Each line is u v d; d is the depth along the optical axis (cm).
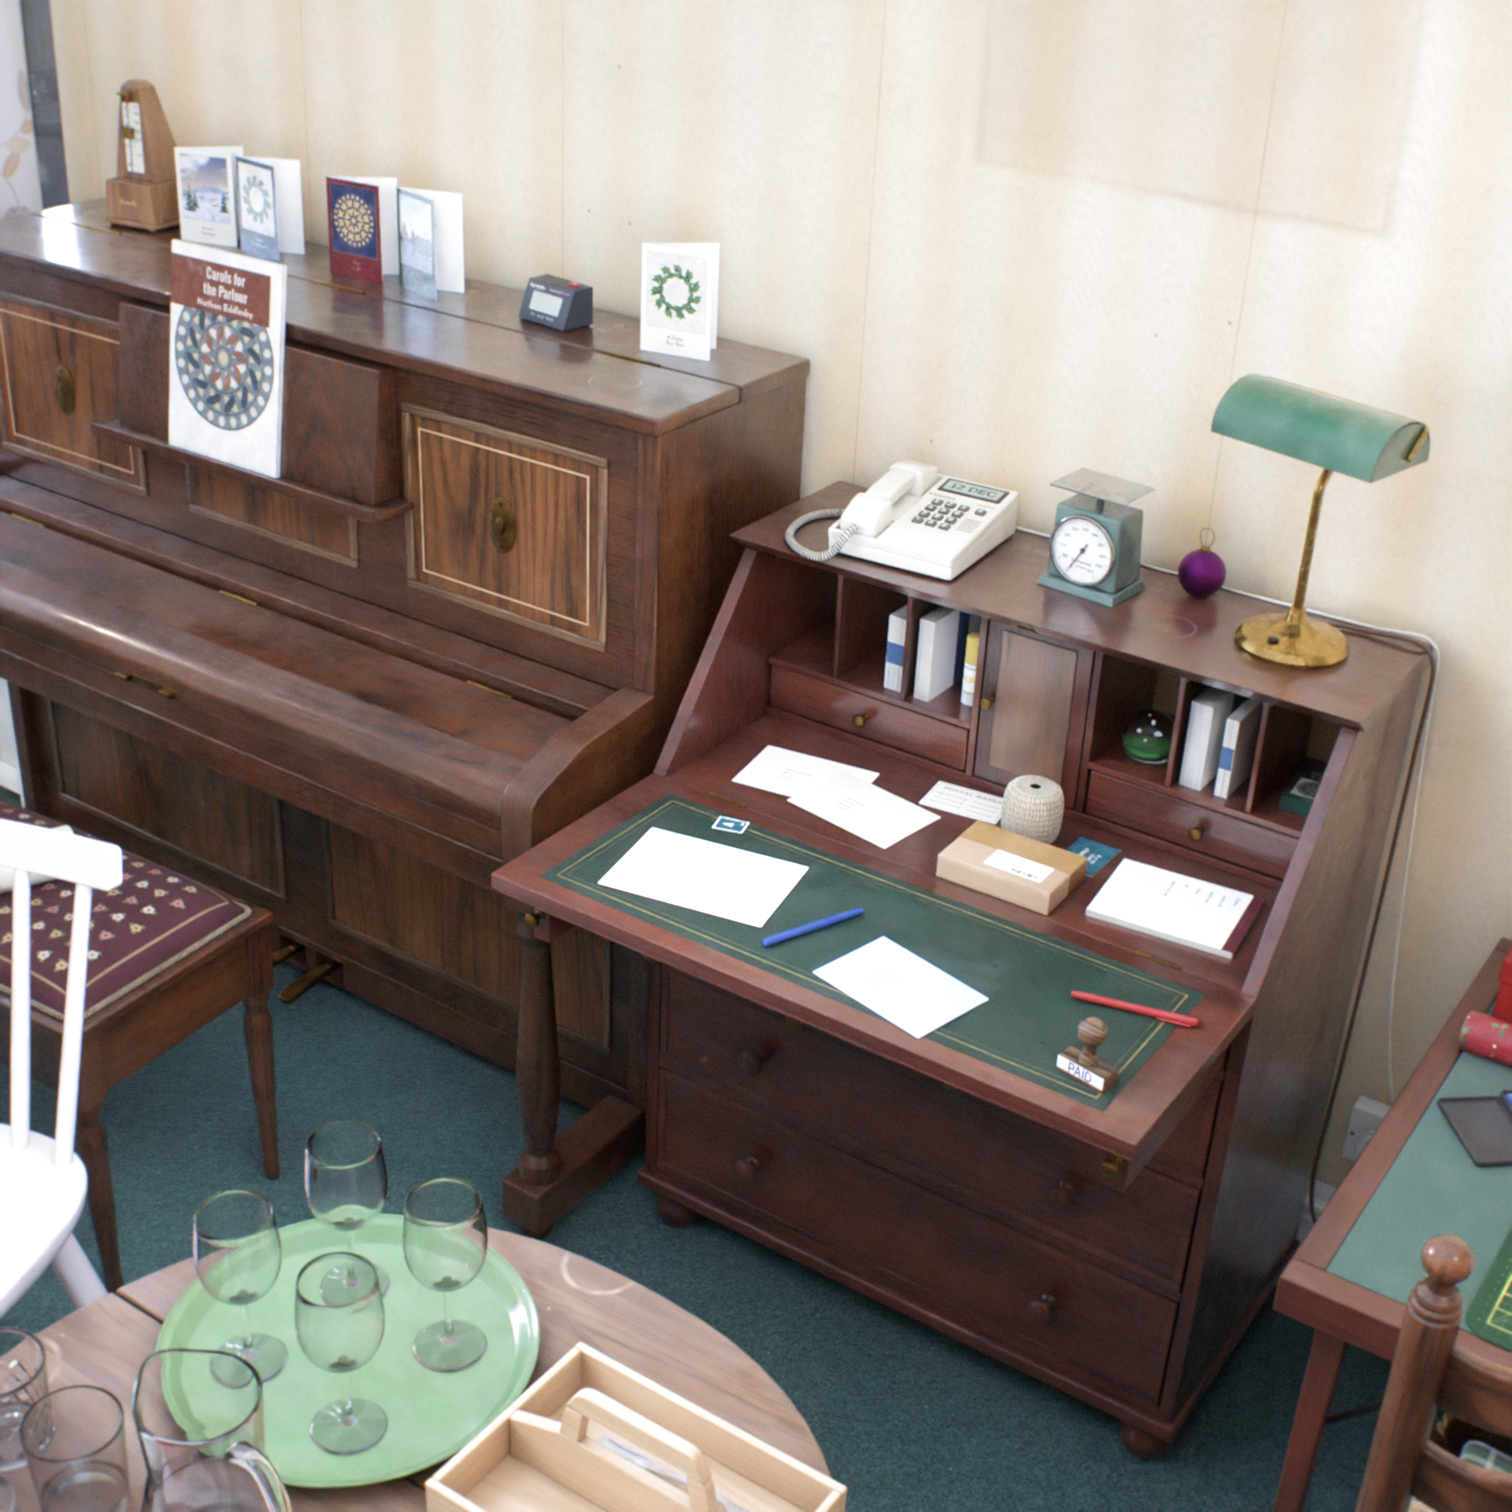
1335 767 224.9
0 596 306.7
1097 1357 256.4
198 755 291.0
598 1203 301.1
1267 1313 286.0
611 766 266.4
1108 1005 219.1
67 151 353.5
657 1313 180.6
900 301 268.9
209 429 294.0
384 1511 159.1
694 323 272.5
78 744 358.1
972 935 231.1
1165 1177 238.9
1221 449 250.7
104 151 347.9
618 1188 304.3
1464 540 237.2
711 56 271.2
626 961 296.7
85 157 351.3
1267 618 240.8
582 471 263.2
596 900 234.4
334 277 304.6
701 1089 279.8
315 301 292.4
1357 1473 259.8
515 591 278.4
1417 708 248.6
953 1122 255.3
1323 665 232.9
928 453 275.4
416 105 303.9
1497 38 214.1
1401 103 222.5
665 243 271.1
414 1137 312.8
